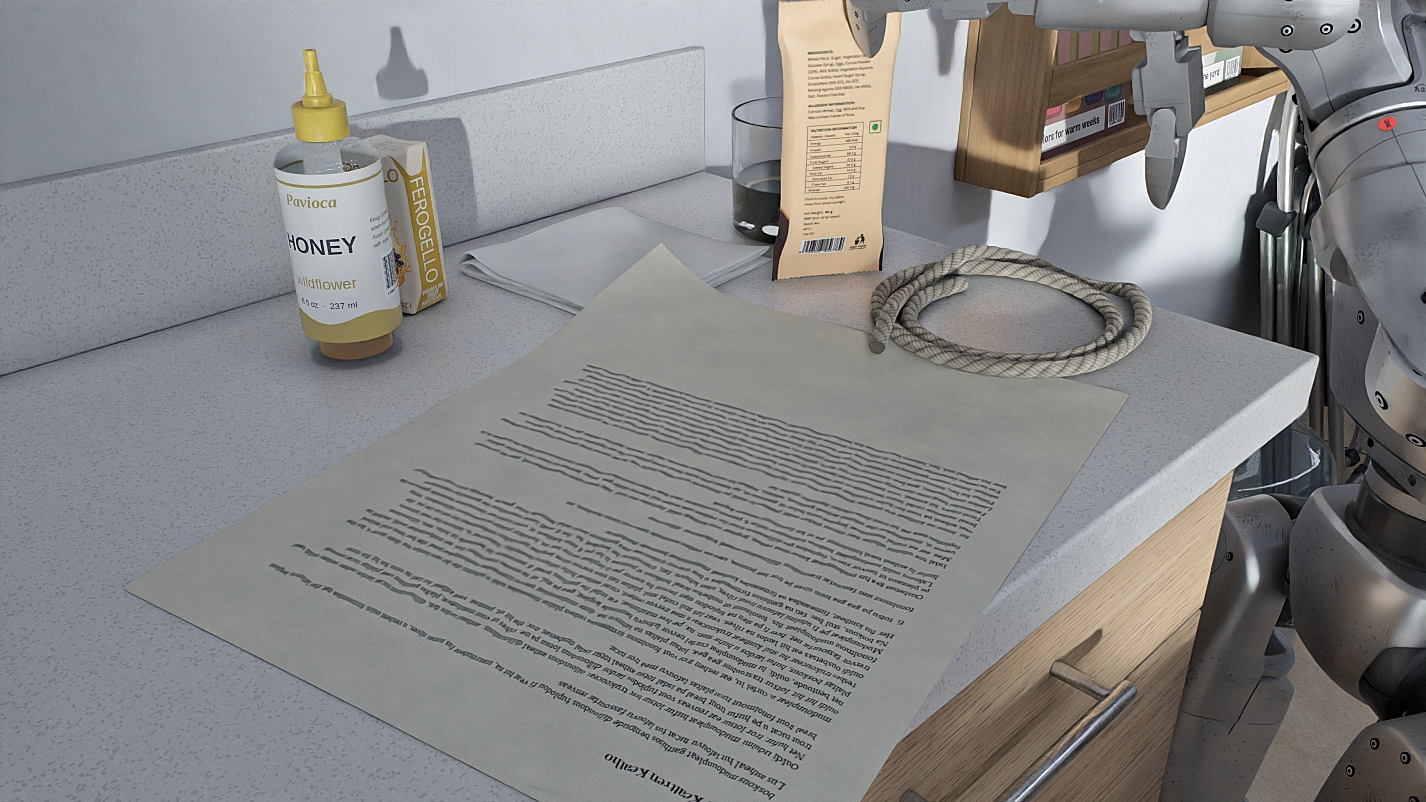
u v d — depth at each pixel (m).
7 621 0.477
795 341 0.700
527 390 0.647
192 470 0.577
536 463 0.579
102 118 0.674
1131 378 0.657
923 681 0.440
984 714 0.584
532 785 0.397
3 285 0.651
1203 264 1.870
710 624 0.470
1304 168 1.866
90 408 0.633
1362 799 0.708
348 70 0.765
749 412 0.624
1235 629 0.883
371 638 0.464
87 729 0.423
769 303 0.752
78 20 0.650
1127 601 0.674
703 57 0.955
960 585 0.491
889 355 0.683
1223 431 0.609
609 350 0.689
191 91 0.702
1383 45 0.514
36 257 0.658
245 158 0.720
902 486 0.559
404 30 0.783
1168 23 0.551
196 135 0.712
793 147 0.729
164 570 0.505
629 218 0.866
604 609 0.478
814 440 0.597
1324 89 0.533
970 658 0.484
